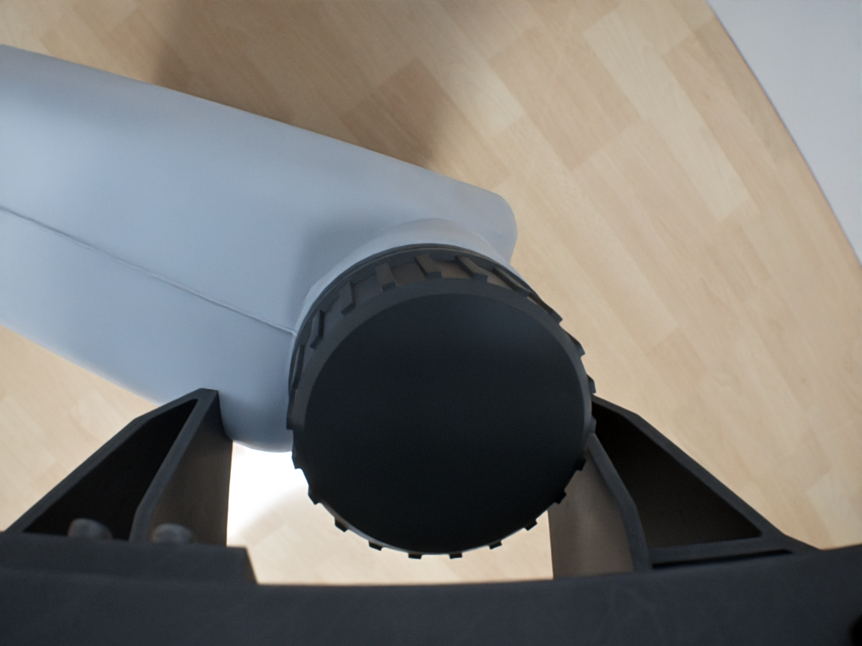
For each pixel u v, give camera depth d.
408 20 0.327
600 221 0.360
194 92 0.322
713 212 0.367
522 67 0.338
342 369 0.088
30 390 0.343
